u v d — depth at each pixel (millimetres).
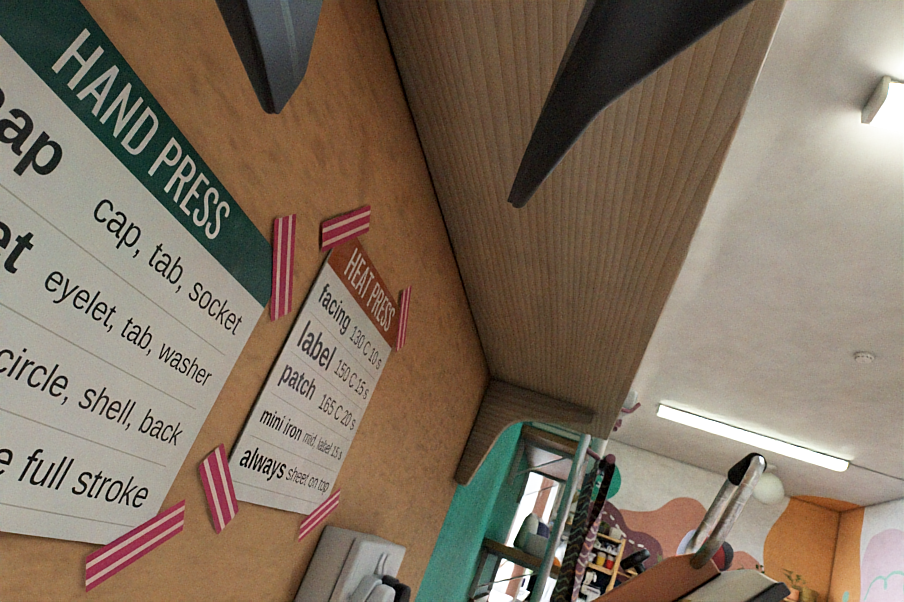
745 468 674
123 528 231
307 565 428
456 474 848
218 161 234
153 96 192
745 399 4735
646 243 417
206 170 225
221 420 282
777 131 2222
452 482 852
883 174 2184
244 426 300
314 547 432
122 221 194
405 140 395
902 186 2194
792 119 2142
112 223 190
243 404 297
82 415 198
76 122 168
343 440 425
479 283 597
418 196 443
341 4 282
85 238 182
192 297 237
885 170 2163
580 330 605
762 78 1983
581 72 70
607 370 681
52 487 193
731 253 3053
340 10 283
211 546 301
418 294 501
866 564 5715
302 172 292
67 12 155
